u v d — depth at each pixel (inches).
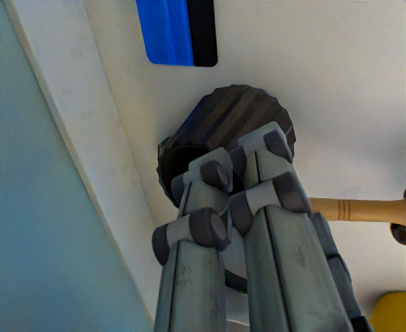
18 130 10.41
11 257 10.93
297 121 9.81
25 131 10.64
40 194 11.59
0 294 10.75
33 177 11.21
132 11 10.32
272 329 2.29
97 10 10.97
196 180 4.72
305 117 9.60
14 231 10.88
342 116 9.02
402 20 7.01
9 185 10.45
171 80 11.23
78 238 13.63
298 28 8.21
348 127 9.13
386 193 9.75
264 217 3.13
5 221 10.52
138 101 12.64
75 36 10.96
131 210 15.53
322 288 2.44
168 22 9.71
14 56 9.85
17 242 11.05
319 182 10.74
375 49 7.63
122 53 11.58
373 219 7.27
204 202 4.25
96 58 11.98
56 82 10.63
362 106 8.59
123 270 16.87
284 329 2.19
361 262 11.93
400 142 8.64
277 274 2.56
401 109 8.14
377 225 10.60
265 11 8.35
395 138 8.65
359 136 9.12
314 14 7.83
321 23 7.88
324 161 10.17
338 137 9.46
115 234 14.76
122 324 17.58
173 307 2.89
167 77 11.24
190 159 9.76
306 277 2.51
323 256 2.74
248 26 8.81
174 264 3.33
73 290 13.85
